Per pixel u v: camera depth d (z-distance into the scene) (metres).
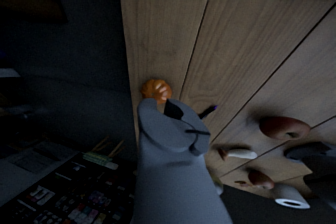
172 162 0.074
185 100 0.272
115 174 3.046
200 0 0.152
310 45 0.149
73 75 1.361
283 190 0.368
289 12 0.136
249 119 0.253
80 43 1.028
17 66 1.606
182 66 0.219
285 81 0.184
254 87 0.205
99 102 1.581
